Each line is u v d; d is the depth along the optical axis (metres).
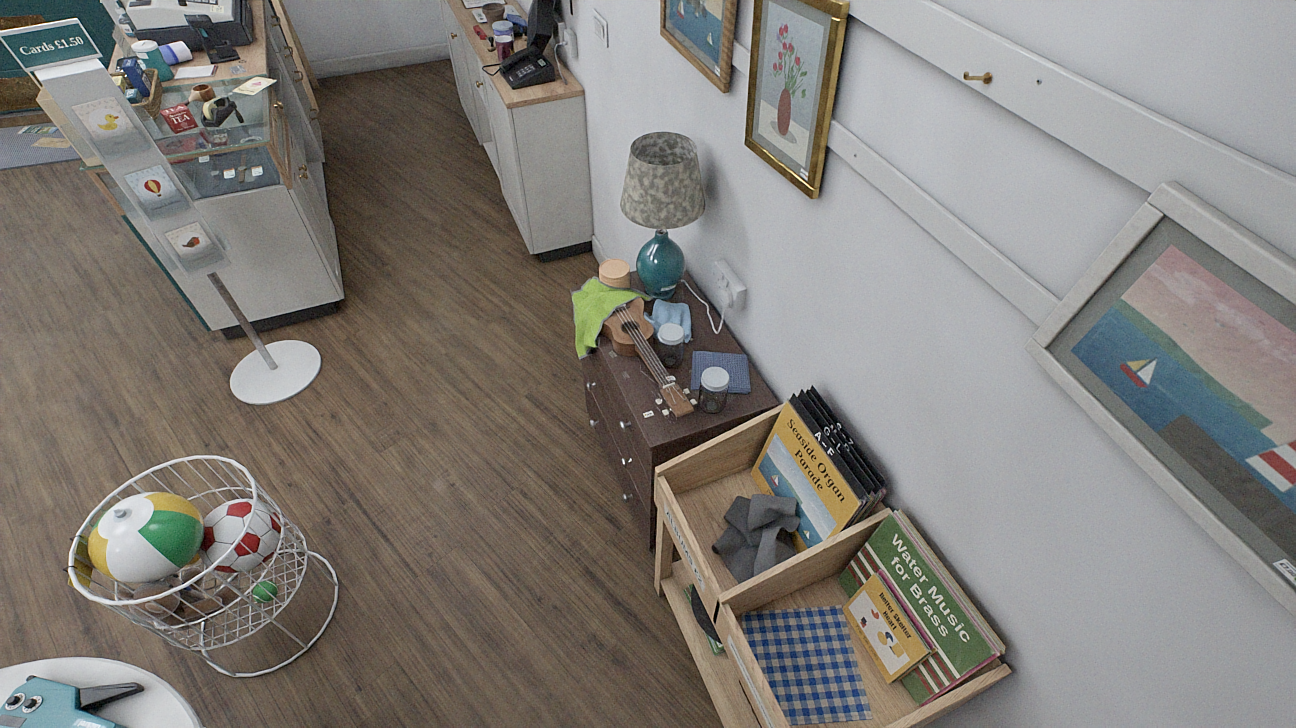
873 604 1.423
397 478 2.480
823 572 1.536
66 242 3.450
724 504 1.721
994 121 0.915
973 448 1.146
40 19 4.085
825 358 1.535
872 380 1.379
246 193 2.524
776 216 1.559
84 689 1.260
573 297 2.100
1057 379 0.905
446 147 4.150
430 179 3.896
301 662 2.024
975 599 1.263
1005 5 0.851
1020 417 1.025
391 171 3.954
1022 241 0.928
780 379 1.794
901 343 1.251
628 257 2.866
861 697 1.401
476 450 2.570
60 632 2.090
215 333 3.002
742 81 1.525
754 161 1.581
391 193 3.792
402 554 2.270
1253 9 0.627
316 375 2.827
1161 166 0.718
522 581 2.207
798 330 1.619
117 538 1.600
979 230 0.995
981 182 0.965
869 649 1.459
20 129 4.218
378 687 1.976
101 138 1.909
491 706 1.942
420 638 2.075
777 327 1.721
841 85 1.199
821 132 1.247
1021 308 0.948
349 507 2.394
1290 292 0.631
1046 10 0.804
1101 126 0.765
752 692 1.364
